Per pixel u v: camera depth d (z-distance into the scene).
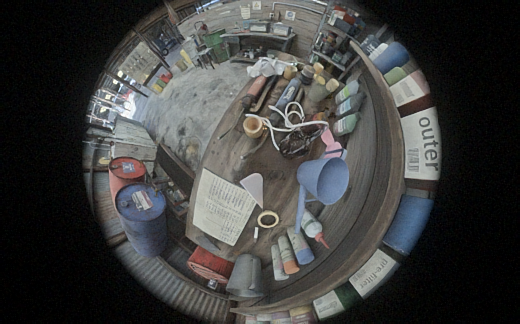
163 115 1.349
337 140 0.392
